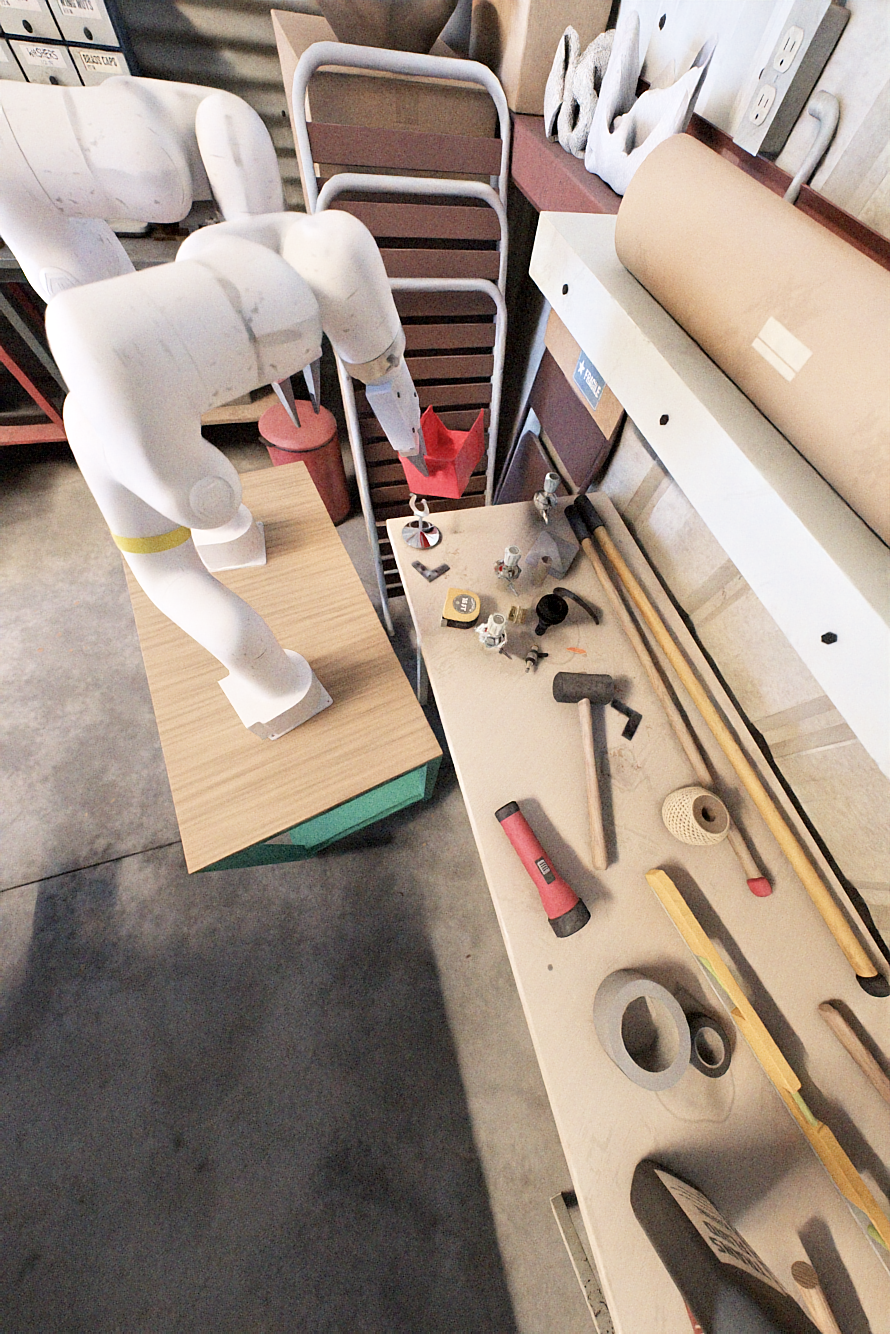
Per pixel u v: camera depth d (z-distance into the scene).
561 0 0.682
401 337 0.401
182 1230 0.894
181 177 0.388
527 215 1.107
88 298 0.233
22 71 1.067
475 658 0.729
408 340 0.945
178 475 0.309
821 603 0.331
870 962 0.558
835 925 0.580
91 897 1.134
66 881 1.143
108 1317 0.833
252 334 0.289
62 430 1.562
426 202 0.811
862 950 0.564
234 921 1.148
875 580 0.312
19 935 1.080
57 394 1.662
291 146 1.416
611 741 0.689
